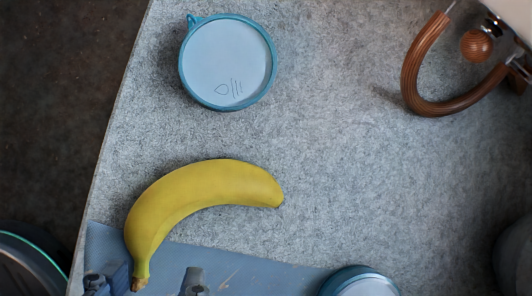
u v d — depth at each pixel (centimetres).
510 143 40.3
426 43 29.7
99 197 32.9
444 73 38.6
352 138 36.8
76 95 112.5
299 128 35.9
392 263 37.8
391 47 37.5
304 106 36.0
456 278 39.3
